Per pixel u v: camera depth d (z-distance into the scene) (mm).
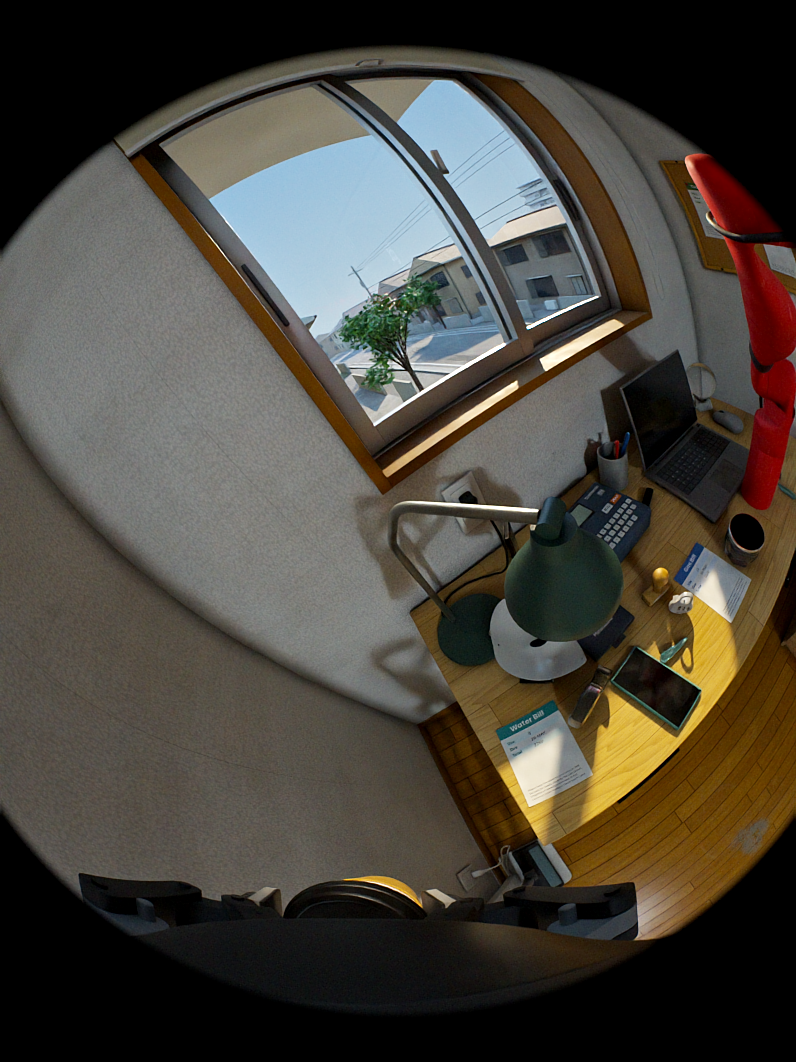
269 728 461
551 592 234
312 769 464
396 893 62
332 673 717
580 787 278
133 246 162
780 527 261
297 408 397
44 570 208
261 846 234
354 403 504
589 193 293
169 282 229
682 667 300
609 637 397
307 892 58
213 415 356
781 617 457
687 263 380
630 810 478
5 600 122
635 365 557
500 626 503
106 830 79
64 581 240
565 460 625
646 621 386
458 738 1003
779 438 203
